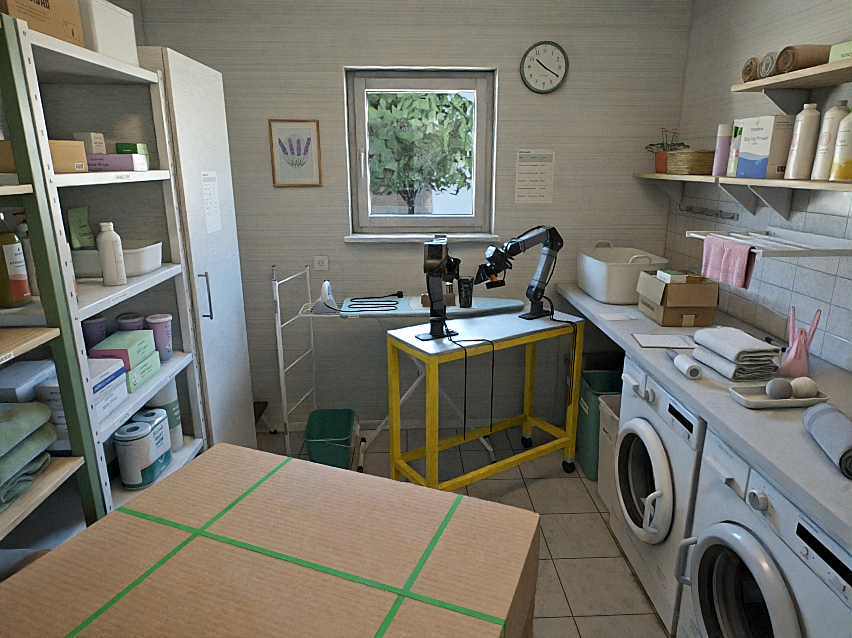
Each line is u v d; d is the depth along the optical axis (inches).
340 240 121.43
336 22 109.84
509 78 114.12
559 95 115.47
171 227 77.65
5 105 46.37
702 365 75.37
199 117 84.24
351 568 41.39
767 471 51.69
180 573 40.88
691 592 65.02
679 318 92.46
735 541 56.06
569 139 117.94
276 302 106.51
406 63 112.45
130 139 75.92
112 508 60.06
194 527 46.01
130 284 65.97
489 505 48.98
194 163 82.04
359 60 111.89
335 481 52.63
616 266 104.41
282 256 121.78
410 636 35.47
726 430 58.32
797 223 82.37
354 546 43.75
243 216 119.09
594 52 113.54
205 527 45.99
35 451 49.88
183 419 87.36
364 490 51.19
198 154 83.65
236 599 38.45
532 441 127.59
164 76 74.06
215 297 90.23
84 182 55.80
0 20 44.61
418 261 123.49
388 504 49.11
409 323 127.27
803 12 81.01
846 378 70.89
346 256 122.44
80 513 68.05
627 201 122.07
